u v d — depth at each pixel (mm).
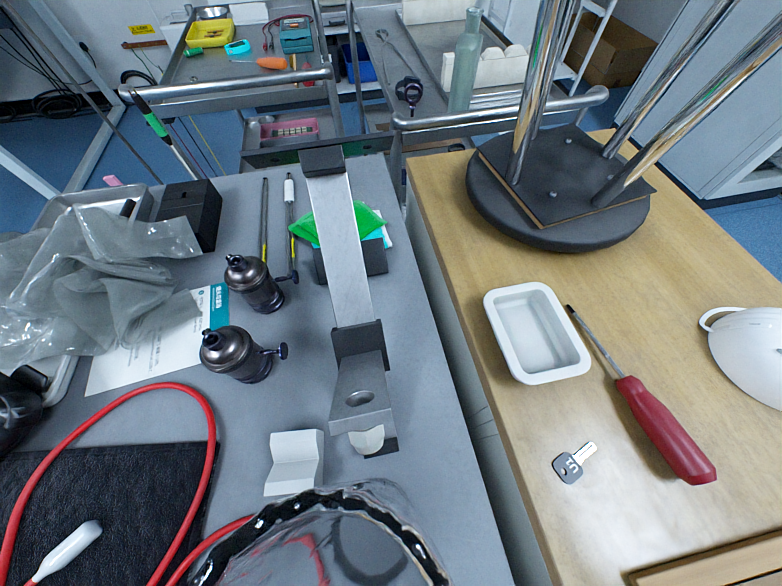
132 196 441
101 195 430
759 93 1239
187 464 258
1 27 1895
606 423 300
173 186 404
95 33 2032
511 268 403
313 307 343
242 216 424
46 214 403
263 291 304
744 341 309
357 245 226
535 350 338
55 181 1861
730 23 1287
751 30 1228
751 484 271
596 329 354
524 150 366
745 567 233
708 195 1485
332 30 1897
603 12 1841
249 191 452
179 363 310
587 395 314
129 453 263
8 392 244
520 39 2253
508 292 349
